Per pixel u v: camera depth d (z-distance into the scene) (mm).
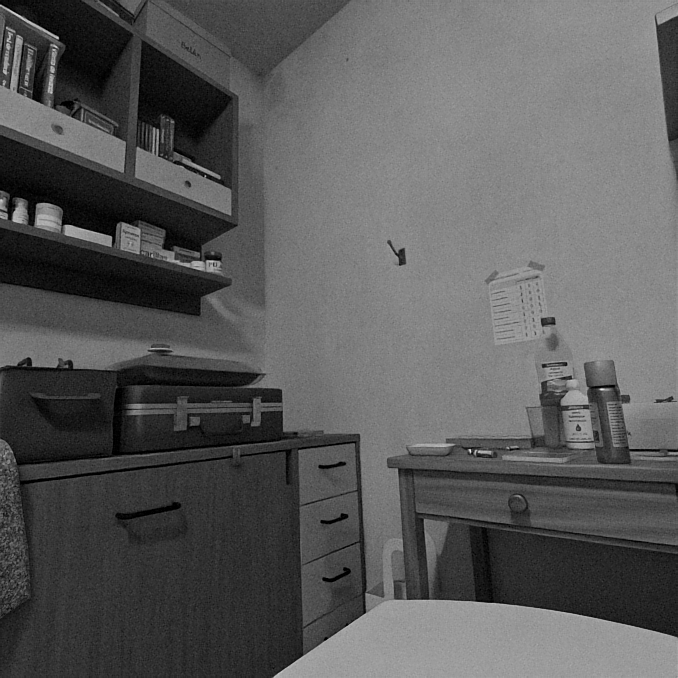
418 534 855
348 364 1531
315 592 1195
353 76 1677
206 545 962
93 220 1358
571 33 1131
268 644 1048
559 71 1142
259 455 1115
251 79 2052
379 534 1364
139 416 921
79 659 744
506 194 1204
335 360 1575
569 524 672
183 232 1539
